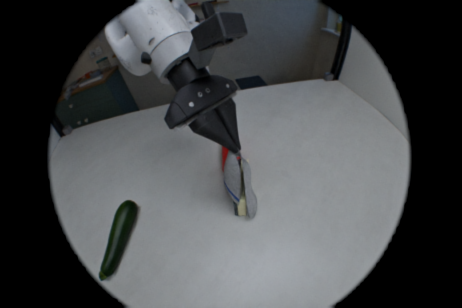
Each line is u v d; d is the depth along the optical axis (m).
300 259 0.311
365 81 0.637
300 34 1.600
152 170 0.504
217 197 0.423
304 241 0.333
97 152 0.591
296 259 0.312
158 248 0.349
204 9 0.135
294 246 0.329
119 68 1.491
